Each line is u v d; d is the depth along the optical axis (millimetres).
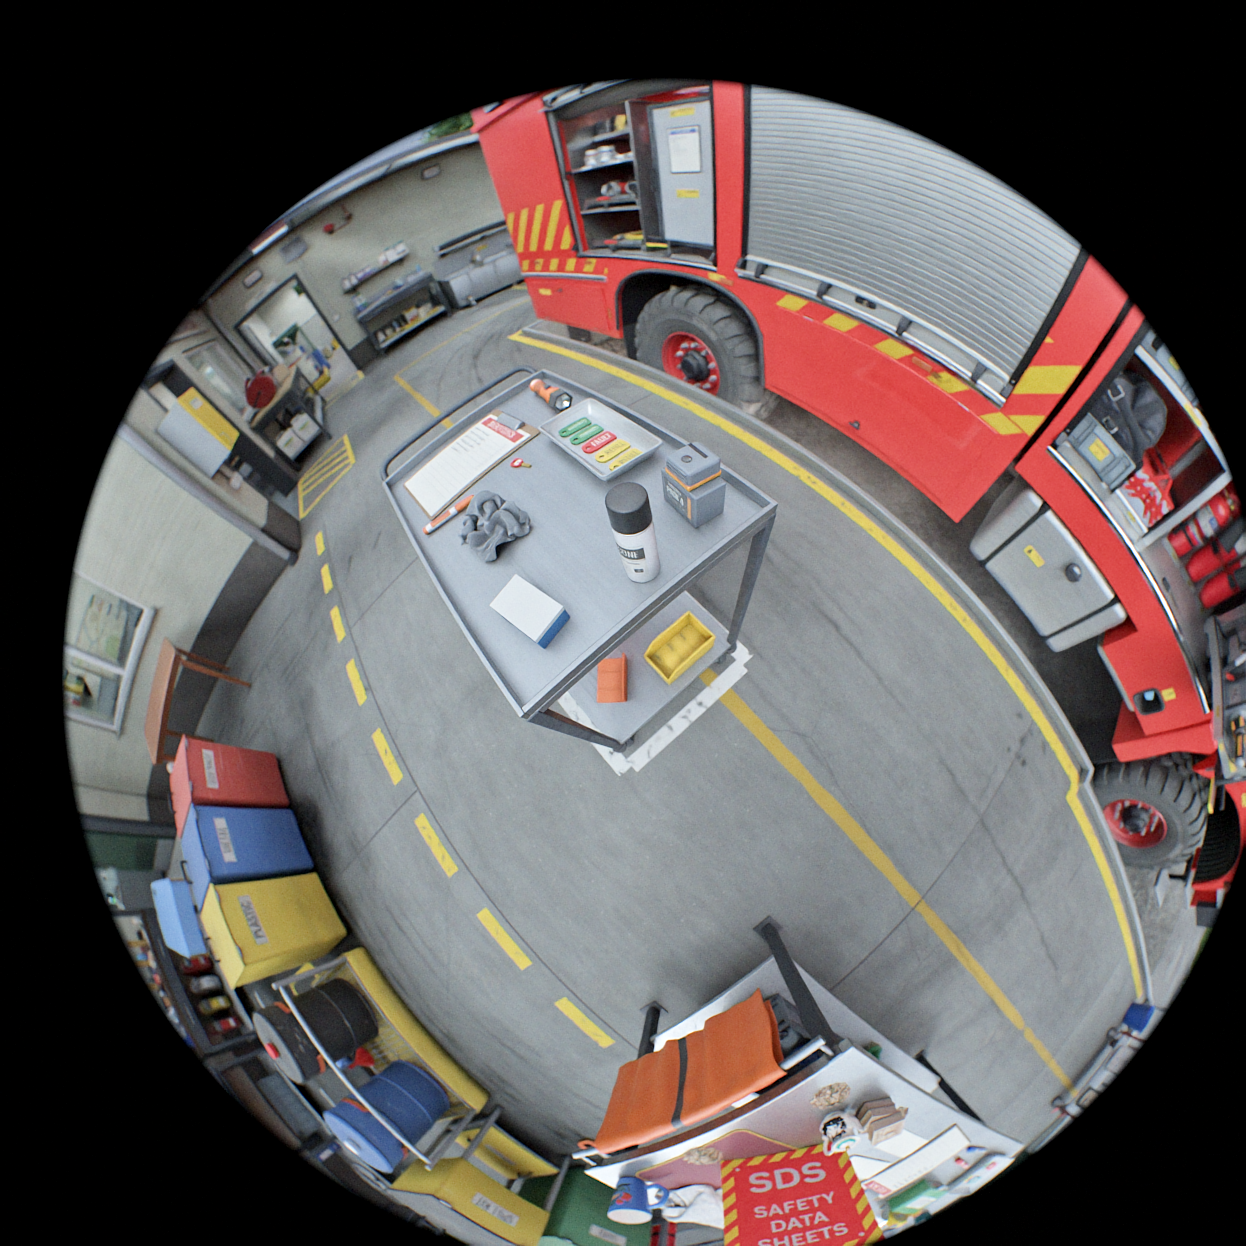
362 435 2212
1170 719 543
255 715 1526
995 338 523
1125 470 460
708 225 865
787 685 1351
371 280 1898
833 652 1371
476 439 688
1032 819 1089
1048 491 755
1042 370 461
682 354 1871
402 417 2171
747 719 1329
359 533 1795
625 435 641
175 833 1284
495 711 1403
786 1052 778
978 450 909
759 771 1278
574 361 2088
